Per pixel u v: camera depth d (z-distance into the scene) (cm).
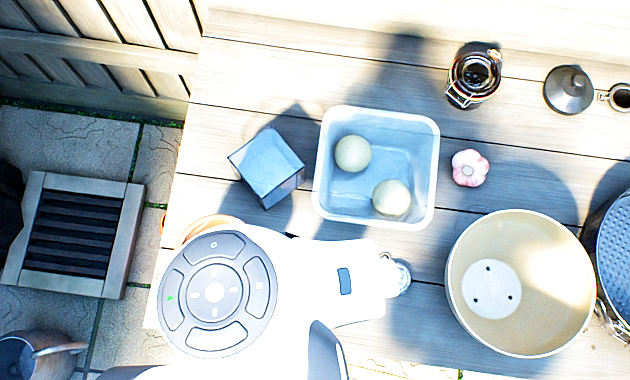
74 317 159.8
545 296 76.3
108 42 130.4
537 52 88.8
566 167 84.6
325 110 85.5
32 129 172.6
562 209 83.0
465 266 79.2
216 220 71.4
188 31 121.6
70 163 170.5
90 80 156.6
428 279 79.8
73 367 155.1
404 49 88.4
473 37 86.9
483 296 79.1
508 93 87.2
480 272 79.8
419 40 88.9
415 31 87.3
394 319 78.3
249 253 30.6
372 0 80.9
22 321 159.0
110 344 158.3
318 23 88.6
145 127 174.1
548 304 75.4
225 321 29.4
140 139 173.8
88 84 160.8
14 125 172.7
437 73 87.6
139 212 164.8
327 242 44.1
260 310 29.3
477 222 69.8
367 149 79.1
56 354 144.5
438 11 81.5
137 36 127.7
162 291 30.7
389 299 78.9
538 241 75.3
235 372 29.7
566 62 88.9
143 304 161.3
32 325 158.8
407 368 159.7
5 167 160.2
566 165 84.7
